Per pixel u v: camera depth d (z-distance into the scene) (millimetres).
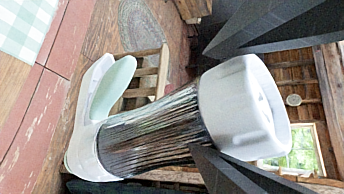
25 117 719
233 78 103
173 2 3361
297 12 72
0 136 659
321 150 3394
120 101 1447
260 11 77
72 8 929
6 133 672
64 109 1376
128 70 216
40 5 472
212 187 85
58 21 860
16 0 433
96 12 1715
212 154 103
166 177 1050
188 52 3913
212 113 107
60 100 840
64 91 859
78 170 195
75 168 198
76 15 946
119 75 213
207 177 90
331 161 3301
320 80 3753
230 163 98
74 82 1462
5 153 669
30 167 727
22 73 427
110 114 1427
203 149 108
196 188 2154
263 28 84
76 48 930
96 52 1679
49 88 801
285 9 71
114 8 1937
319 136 3470
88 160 181
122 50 2000
